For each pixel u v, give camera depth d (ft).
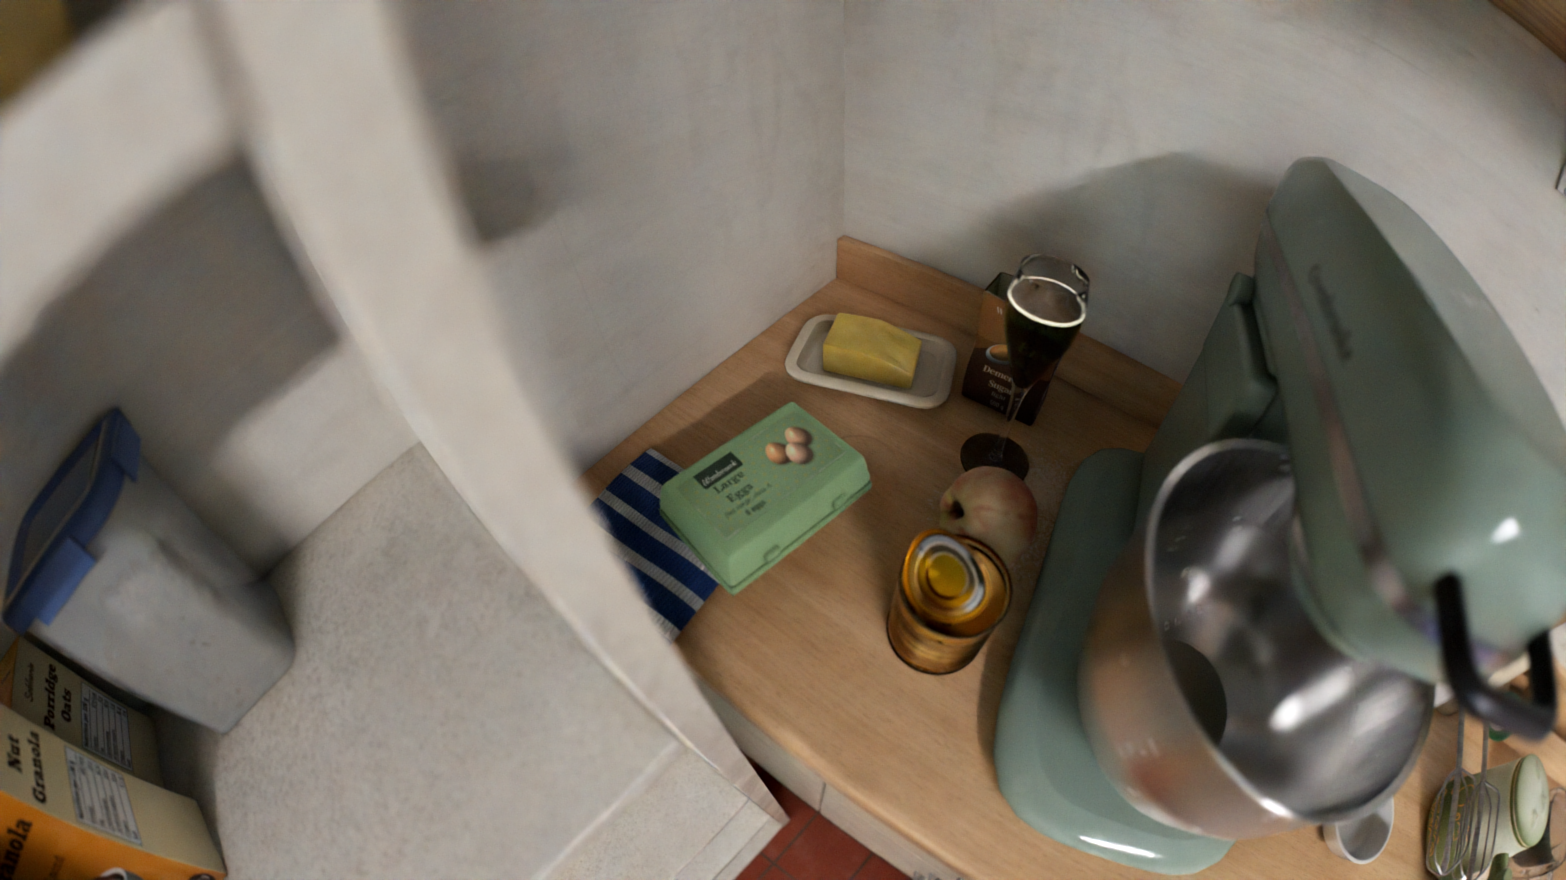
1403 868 0.589
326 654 0.823
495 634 0.872
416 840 0.619
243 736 0.679
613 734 0.763
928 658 1.201
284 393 0.863
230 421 0.773
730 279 1.875
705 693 2.228
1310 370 0.552
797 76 1.603
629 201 1.386
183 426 0.680
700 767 1.569
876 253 2.167
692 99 1.357
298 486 0.963
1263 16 0.784
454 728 0.754
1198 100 1.065
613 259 1.445
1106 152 1.359
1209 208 1.232
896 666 1.294
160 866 0.344
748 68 1.438
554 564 0.384
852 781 1.117
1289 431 0.600
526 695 0.801
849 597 1.426
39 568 0.283
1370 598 0.357
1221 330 1.061
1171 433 1.269
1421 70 0.526
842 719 1.215
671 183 1.465
